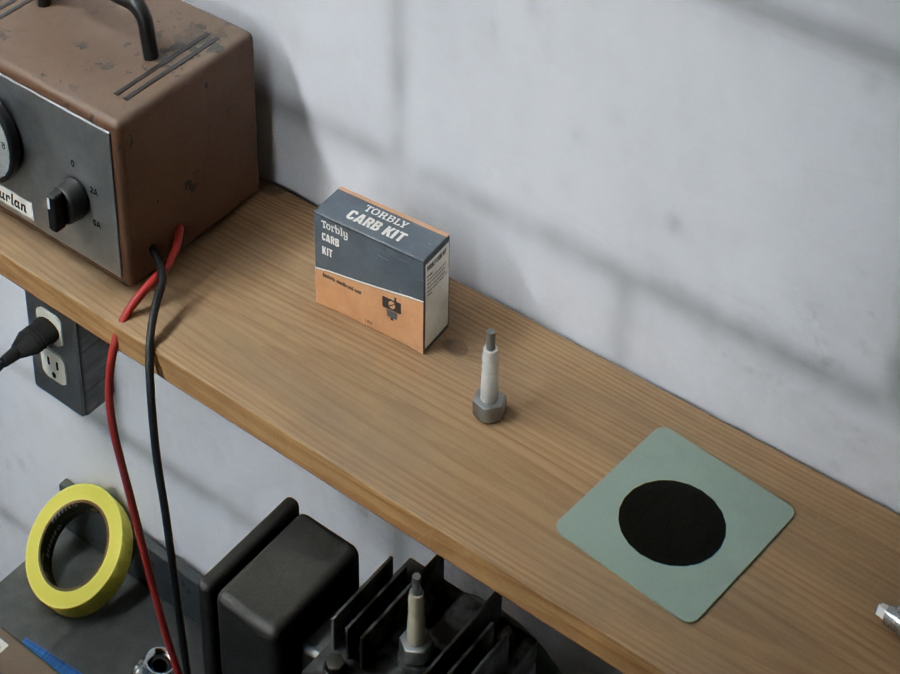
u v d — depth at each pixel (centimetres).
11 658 151.1
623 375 125.2
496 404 121.2
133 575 180.1
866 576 110.3
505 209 128.4
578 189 123.0
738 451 119.1
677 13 112.0
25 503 193.6
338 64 134.5
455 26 125.1
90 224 132.4
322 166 140.1
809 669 104.7
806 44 106.5
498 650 116.9
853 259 110.0
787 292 114.3
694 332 120.8
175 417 167.5
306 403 123.6
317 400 123.8
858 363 112.6
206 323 130.5
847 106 106.2
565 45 119.0
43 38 135.3
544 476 117.6
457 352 127.5
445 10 125.1
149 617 176.3
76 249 135.0
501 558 112.0
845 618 107.7
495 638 119.8
